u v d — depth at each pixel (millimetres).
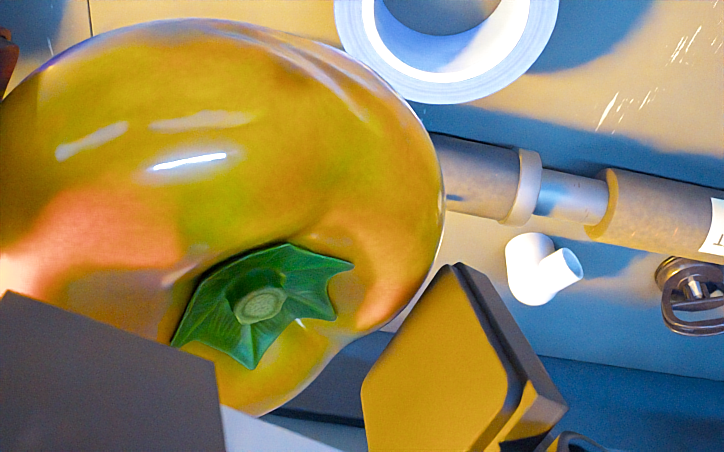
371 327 108
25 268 67
